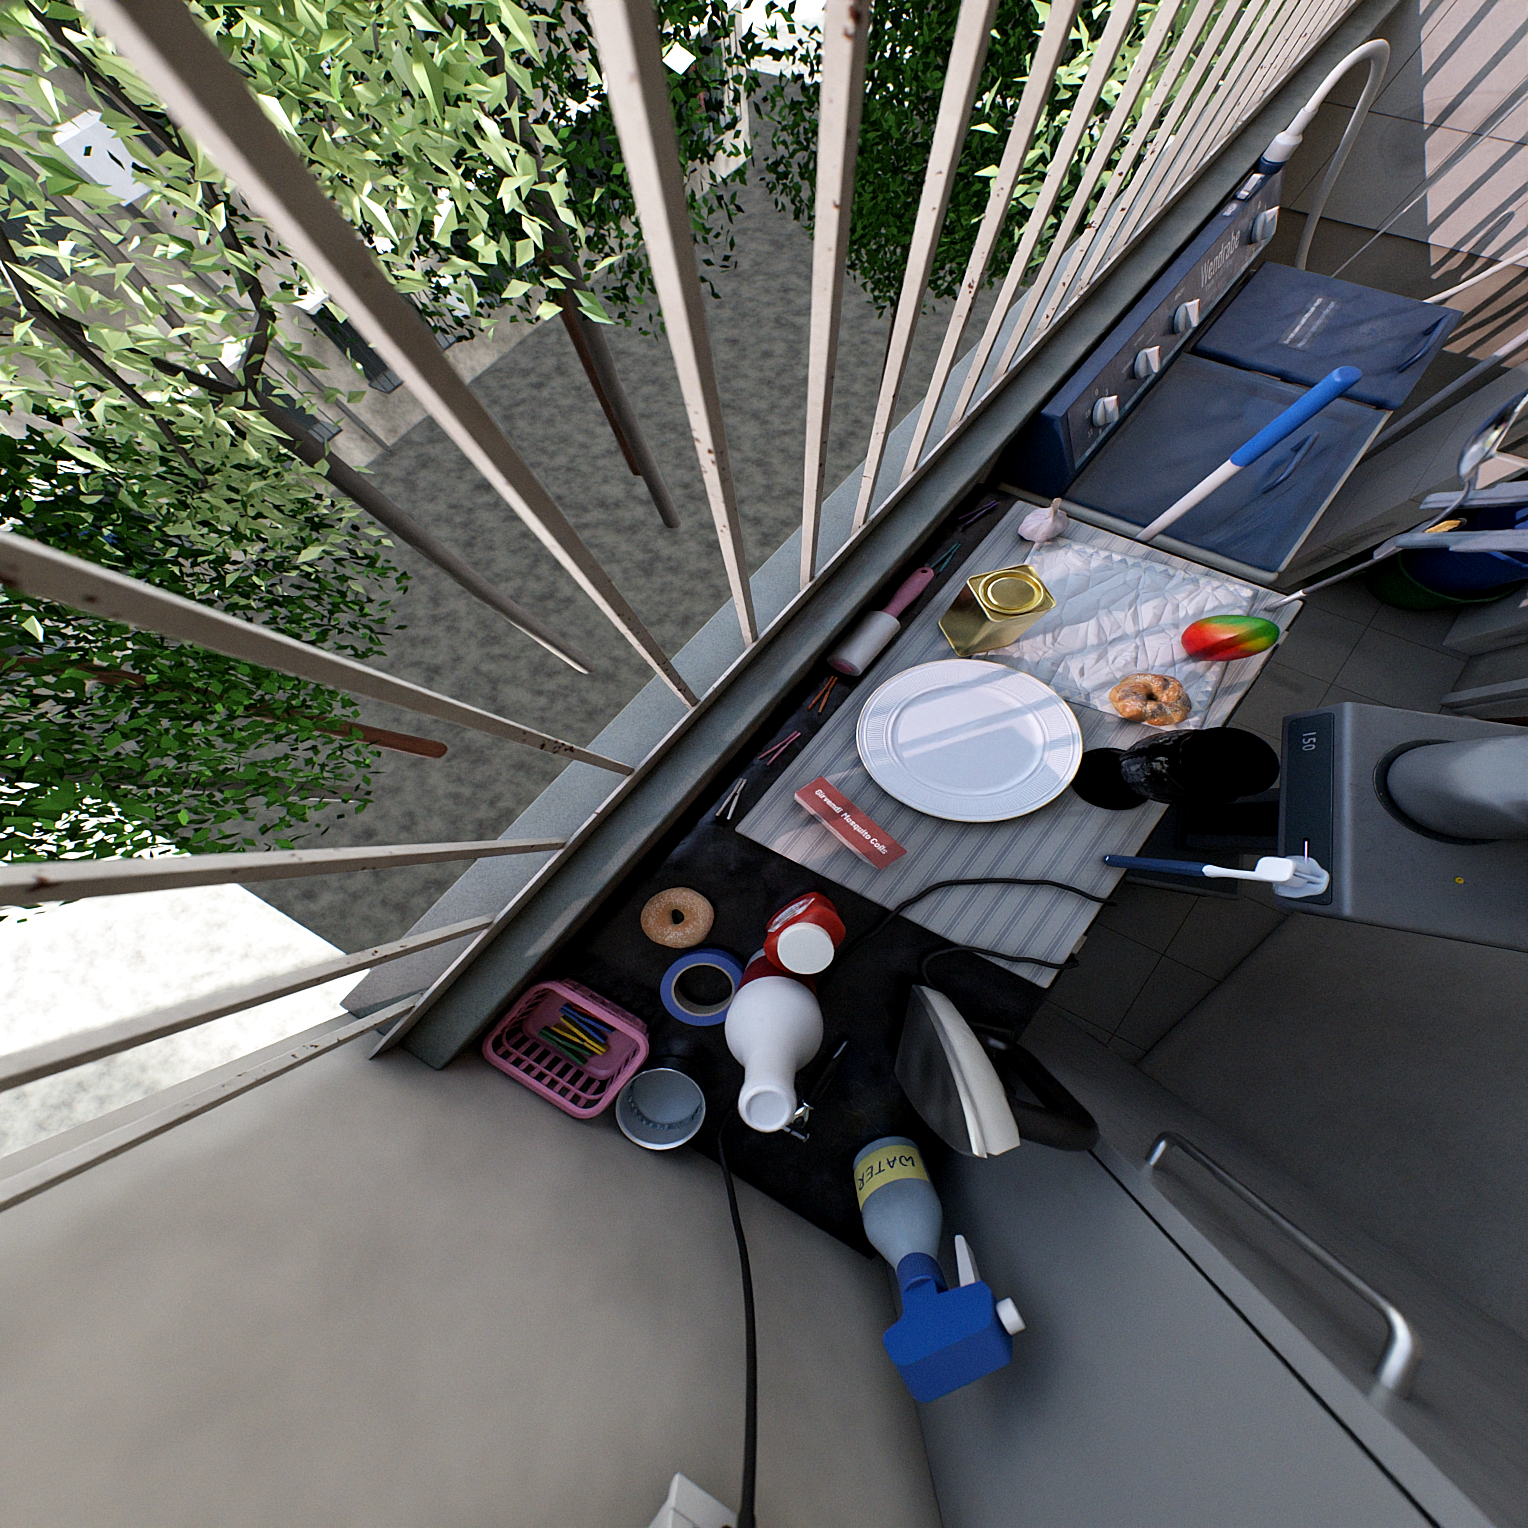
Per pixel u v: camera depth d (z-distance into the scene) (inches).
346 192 86.17
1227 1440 9.48
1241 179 29.63
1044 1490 11.13
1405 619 60.40
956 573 26.76
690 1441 11.51
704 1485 10.90
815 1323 15.78
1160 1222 12.91
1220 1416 9.76
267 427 103.23
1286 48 27.15
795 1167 20.24
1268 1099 38.34
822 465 14.85
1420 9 34.49
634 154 5.80
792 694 25.74
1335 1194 31.23
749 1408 11.43
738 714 21.36
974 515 28.15
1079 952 51.93
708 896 23.21
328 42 60.48
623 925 23.01
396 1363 10.43
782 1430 12.58
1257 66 23.94
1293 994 44.22
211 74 3.30
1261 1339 10.08
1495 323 45.82
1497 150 37.94
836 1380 14.40
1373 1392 8.90
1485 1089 30.80
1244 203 29.30
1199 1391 10.22
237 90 3.41
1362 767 23.17
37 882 5.66
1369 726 23.66
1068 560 26.62
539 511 7.77
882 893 22.50
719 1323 14.37
